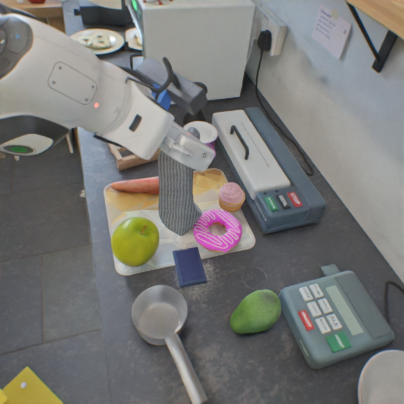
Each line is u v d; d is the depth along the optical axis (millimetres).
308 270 718
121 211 780
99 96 386
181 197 677
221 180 871
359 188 804
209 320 630
